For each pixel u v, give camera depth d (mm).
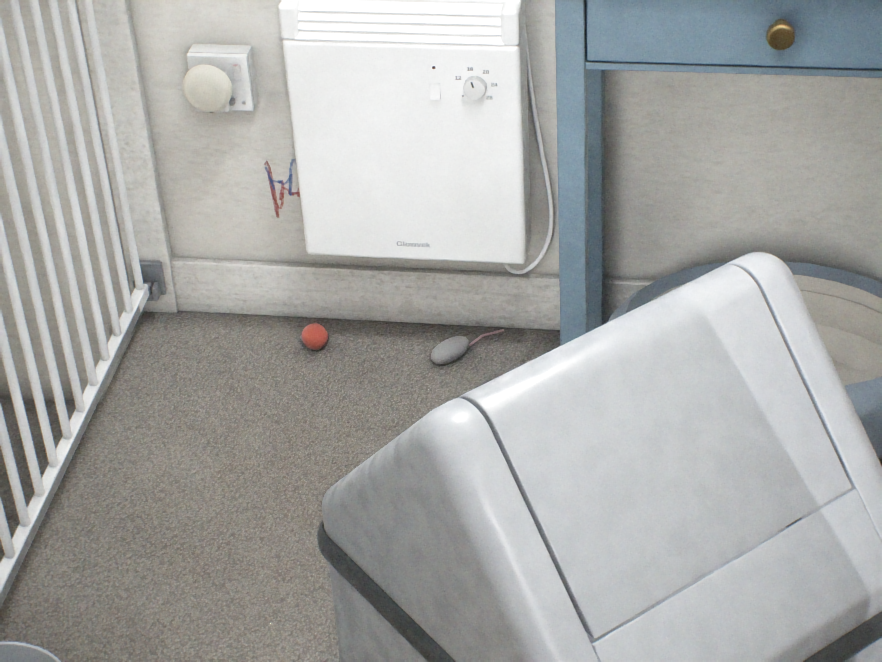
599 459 1351
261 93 2647
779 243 2666
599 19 2153
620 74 2540
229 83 2573
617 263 2730
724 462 1395
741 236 2669
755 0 2109
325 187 2600
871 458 1452
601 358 1369
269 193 2749
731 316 1421
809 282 2636
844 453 1441
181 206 2788
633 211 2671
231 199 2766
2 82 2703
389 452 1392
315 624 2338
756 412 1415
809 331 1449
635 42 2164
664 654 1345
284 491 2543
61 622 2364
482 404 1328
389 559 1460
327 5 2454
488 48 2429
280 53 2602
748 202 2632
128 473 2590
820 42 2128
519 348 2774
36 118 2360
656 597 1350
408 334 2816
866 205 2606
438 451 1314
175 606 2376
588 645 1321
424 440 1323
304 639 2318
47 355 2442
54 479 2467
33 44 2655
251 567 2427
